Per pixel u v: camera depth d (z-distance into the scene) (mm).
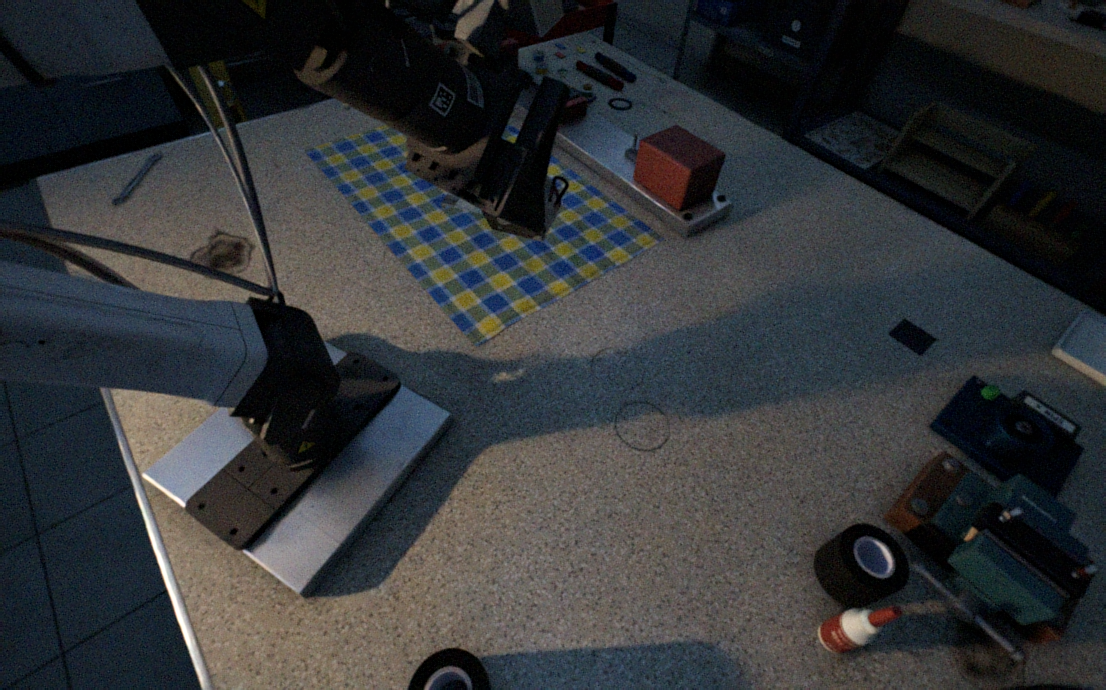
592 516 486
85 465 1291
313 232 708
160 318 323
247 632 410
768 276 714
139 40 213
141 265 649
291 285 644
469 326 621
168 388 342
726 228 775
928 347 649
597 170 838
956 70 2143
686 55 3082
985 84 2092
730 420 563
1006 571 380
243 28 224
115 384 321
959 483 495
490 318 631
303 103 2446
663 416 561
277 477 461
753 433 555
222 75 958
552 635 422
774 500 509
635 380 588
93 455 1308
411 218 739
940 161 2190
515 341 612
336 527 447
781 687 410
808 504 508
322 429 459
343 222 725
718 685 408
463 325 621
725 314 663
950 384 615
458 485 497
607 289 677
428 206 758
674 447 538
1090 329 686
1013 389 617
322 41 266
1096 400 615
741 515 497
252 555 428
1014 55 1986
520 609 433
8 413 1364
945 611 454
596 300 663
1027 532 396
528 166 358
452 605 431
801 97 2118
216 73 947
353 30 260
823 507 507
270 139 841
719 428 556
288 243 691
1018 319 693
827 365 621
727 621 438
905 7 2177
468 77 332
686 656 419
